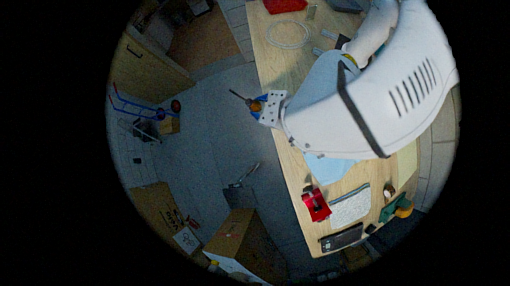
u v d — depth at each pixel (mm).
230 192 1111
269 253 686
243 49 1170
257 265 371
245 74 1401
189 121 1294
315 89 110
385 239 427
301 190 356
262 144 1255
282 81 425
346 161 349
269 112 269
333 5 485
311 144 97
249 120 1301
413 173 337
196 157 1210
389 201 319
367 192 326
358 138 58
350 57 134
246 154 1233
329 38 466
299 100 111
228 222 783
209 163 1203
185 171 1164
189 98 1351
